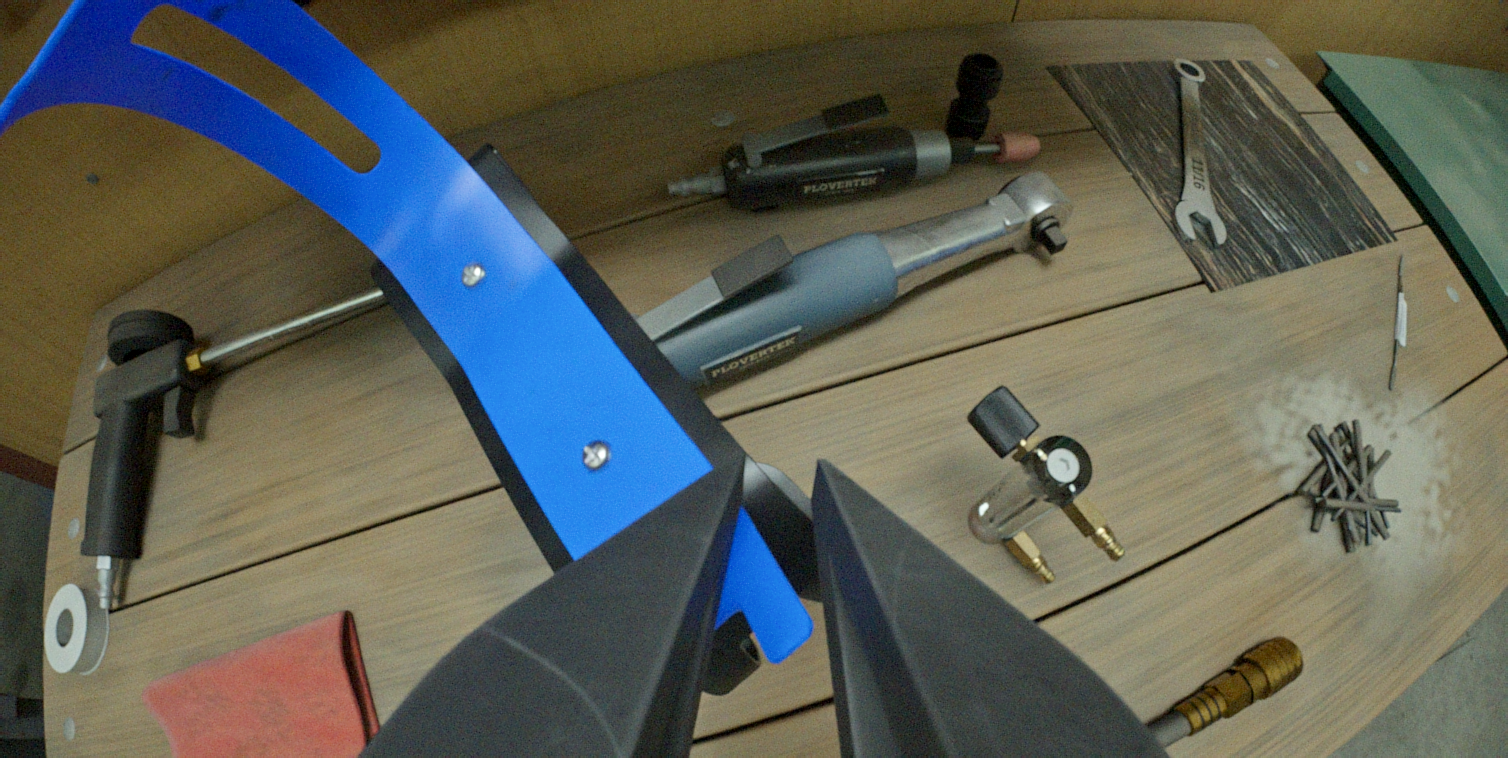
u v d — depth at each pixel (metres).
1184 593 0.258
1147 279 0.327
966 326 0.309
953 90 0.383
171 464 0.263
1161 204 0.350
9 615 0.923
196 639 0.227
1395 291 0.340
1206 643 0.249
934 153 0.319
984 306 0.314
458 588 0.250
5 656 0.875
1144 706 0.239
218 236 0.330
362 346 0.296
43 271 0.252
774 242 0.246
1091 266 0.328
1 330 0.257
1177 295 0.324
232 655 0.214
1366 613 0.253
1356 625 0.251
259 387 0.284
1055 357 0.304
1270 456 0.286
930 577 0.068
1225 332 0.316
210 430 0.272
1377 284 0.341
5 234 0.210
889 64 0.392
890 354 0.301
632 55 0.365
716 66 0.386
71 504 0.246
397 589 0.247
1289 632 0.250
